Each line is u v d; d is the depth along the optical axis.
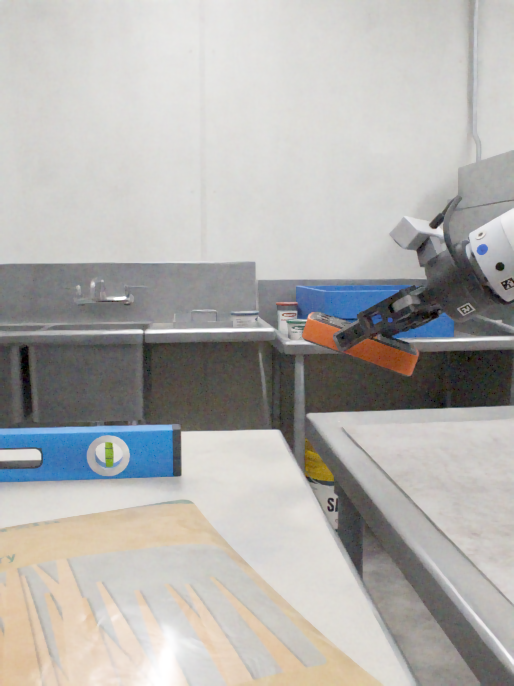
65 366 2.246
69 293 2.790
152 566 0.426
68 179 2.763
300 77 2.818
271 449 0.879
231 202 2.852
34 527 0.501
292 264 2.916
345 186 2.899
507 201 2.368
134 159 2.784
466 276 0.618
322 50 2.814
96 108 2.740
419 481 0.674
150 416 2.930
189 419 2.952
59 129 2.733
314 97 2.835
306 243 2.912
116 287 2.809
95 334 2.204
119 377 2.272
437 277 0.642
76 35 2.693
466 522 0.565
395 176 2.919
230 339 2.259
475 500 0.617
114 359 2.262
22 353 2.261
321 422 0.936
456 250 0.639
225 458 0.838
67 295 2.790
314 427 0.928
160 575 0.414
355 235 2.932
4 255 2.772
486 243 0.613
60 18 2.677
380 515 0.616
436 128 2.912
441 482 0.670
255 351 2.947
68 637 0.346
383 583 2.291
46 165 2.746
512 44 2.903
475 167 2.715
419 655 1.857
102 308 2.814
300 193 2.881
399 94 2.875
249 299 2.880
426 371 3.050
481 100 2.919
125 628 0.357
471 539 0.530
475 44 2.853
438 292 0.642
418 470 0.709
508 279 0.607
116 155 2.773
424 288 0.650
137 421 2.334
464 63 2.890
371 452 0.778
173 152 2.798
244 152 2.832
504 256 0.601
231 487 0.735
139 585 0.400
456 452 0.774
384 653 0.427
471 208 2.667
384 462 0.739
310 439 0.957
